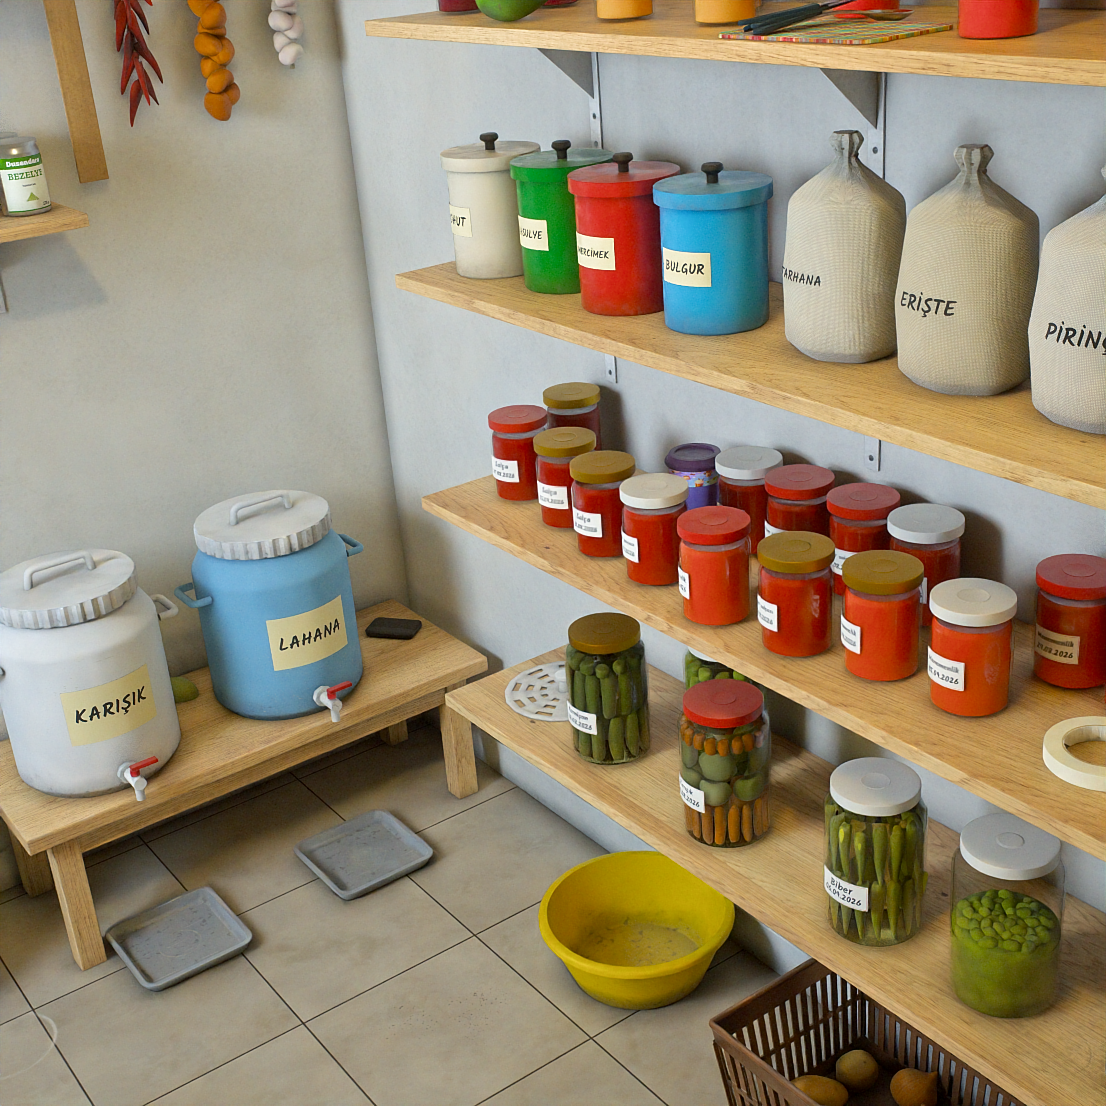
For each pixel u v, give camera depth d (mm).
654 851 2601
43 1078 2379
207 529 2673
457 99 2491
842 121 1825
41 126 2491
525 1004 2450
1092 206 1380
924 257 1499
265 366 2857
